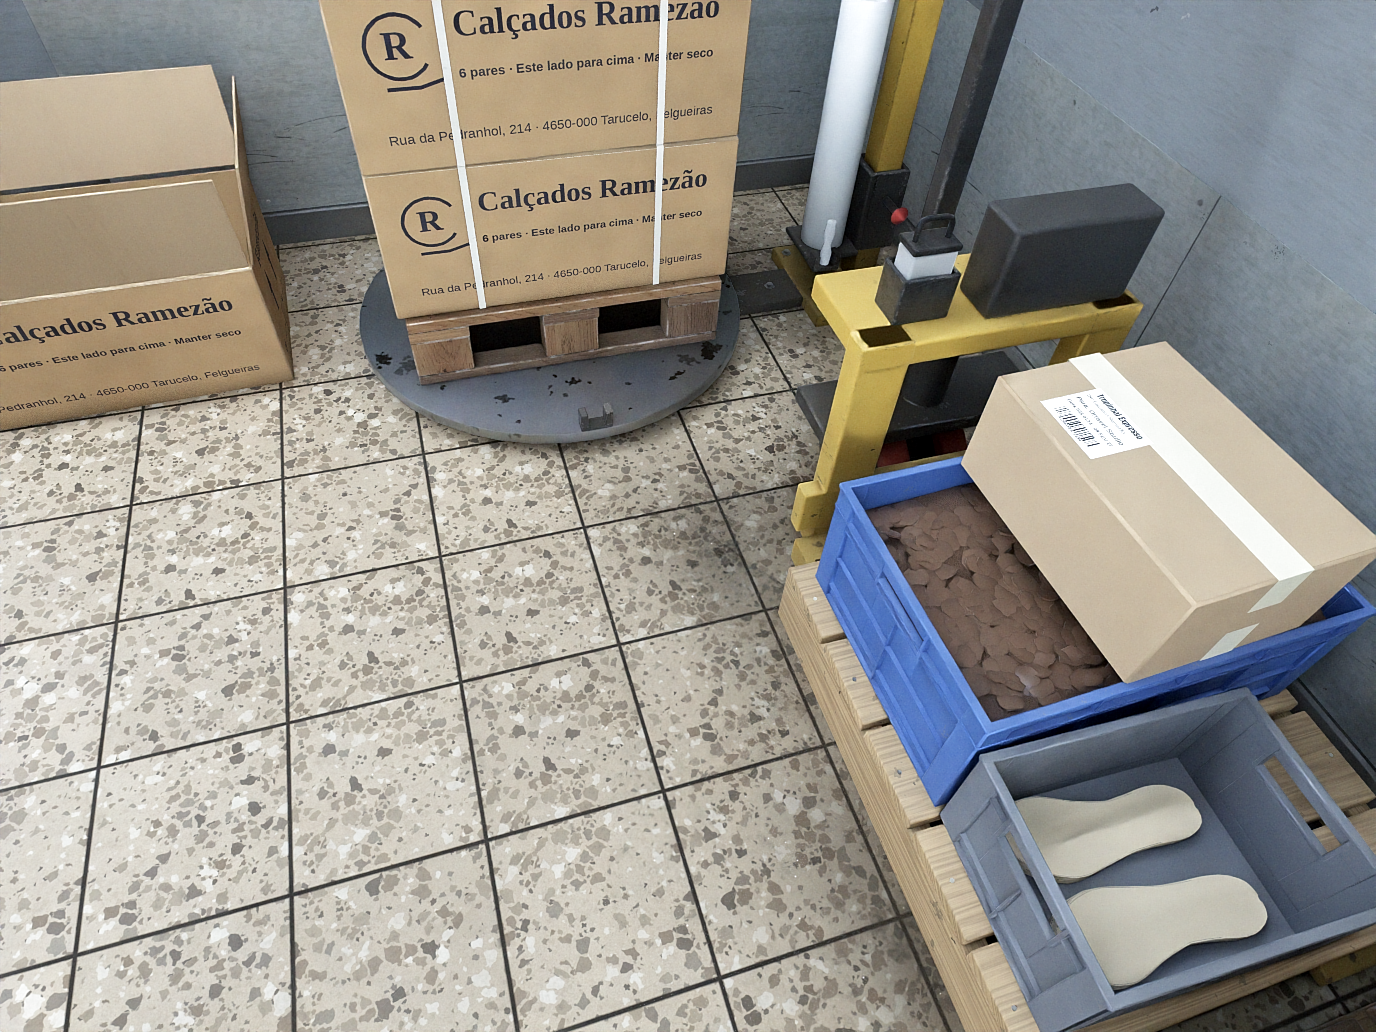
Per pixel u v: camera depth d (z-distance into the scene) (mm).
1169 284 1394
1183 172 1326
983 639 1057
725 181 1532
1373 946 1073
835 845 1185
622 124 1399
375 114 1268
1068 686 1021
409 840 1160
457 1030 1021
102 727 1239
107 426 1621
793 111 2172
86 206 1333
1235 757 1048
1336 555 902
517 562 1467
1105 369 1080
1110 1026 946
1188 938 976
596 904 1120
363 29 1181
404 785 1208
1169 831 1056
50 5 1573
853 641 1234
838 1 1998
